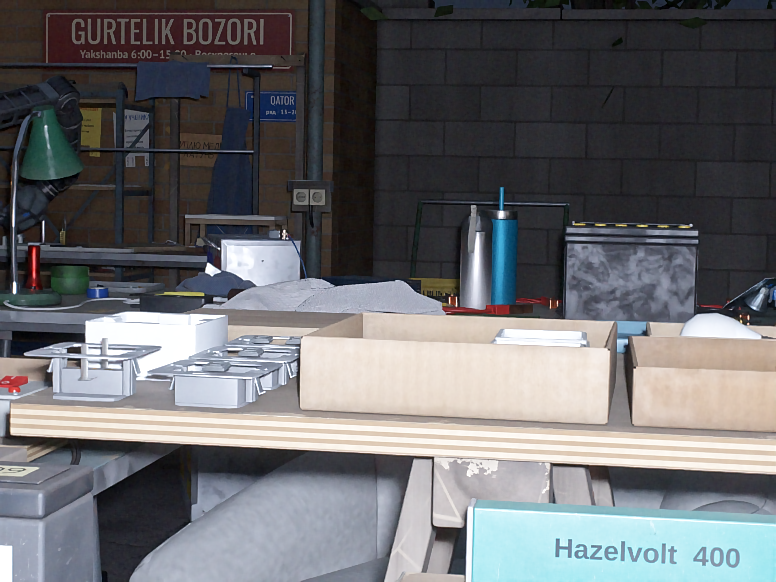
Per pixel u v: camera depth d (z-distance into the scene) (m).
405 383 0.851
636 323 1.371
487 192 7.886
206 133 6.947
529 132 7.825
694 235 2.501
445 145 7.908
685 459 0.806
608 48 7.723
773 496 1.933
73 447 1.176
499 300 2.980
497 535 0.707
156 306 2.672
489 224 2.885
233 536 2.057
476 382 0.843
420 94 7.912
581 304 2.546
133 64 5.210
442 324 1.023
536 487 0.832
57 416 0.867
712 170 7.675
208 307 1.341
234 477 4.101
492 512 0.706
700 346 0.992
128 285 3.323
